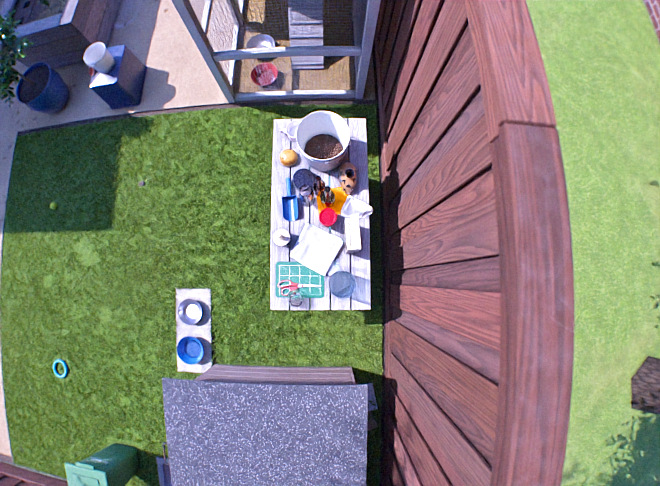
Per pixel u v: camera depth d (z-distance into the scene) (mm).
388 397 2205
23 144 2556
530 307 599
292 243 1697
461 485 922
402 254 1890
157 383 2344
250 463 1686
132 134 2545
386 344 2337
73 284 2428
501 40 659
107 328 2394
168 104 2580
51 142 2558
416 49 1403
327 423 1712
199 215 2482
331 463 1687
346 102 2593
